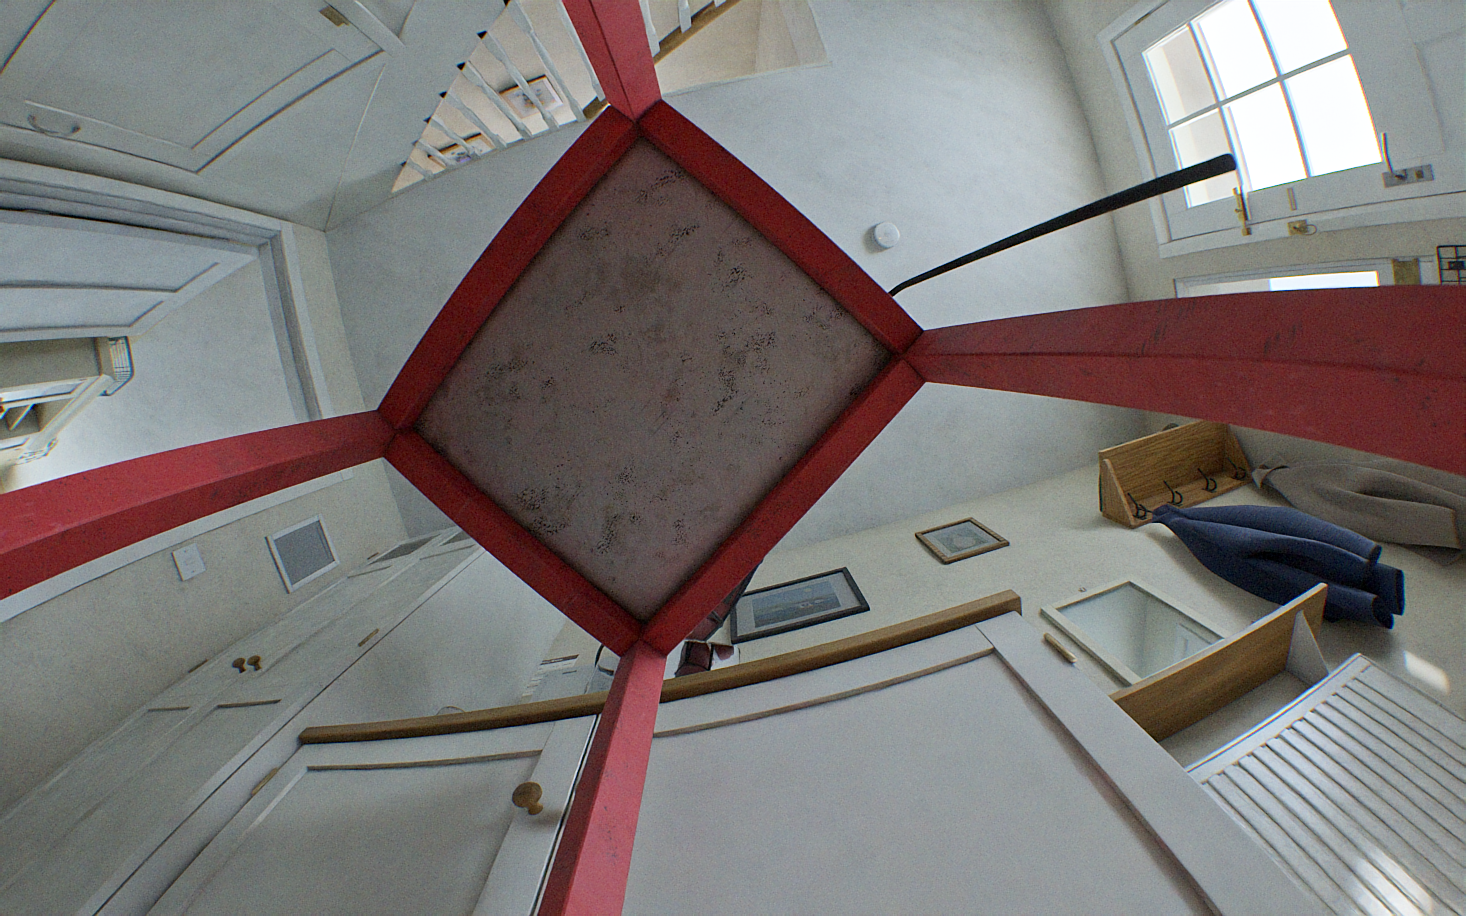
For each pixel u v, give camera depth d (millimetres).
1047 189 1832
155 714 721
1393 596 576
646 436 545
